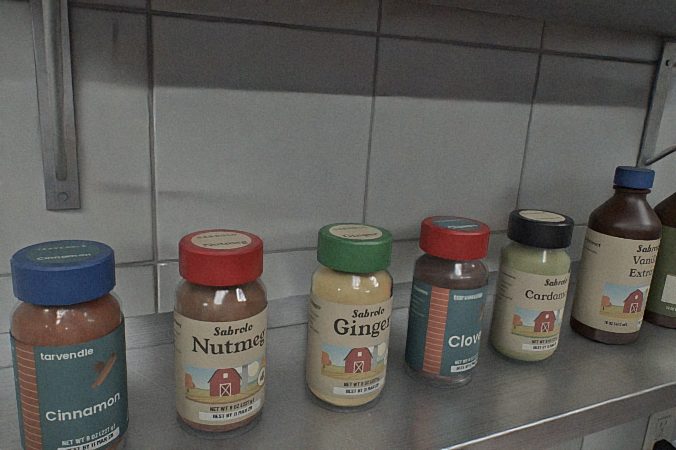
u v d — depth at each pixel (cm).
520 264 49.0
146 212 47.1
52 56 30.6
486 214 64.0
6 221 42.7
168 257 49.0
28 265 30.7
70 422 32.8
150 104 45.2
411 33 53.6
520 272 48.9
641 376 50.4
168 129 46.1
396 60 53.7
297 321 56.1
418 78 55.3
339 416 41.6
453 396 45.2
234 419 37.8
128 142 45.0
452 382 46.6
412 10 53.0
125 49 43.1
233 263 35.2
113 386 34.2
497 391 46.4
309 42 49.4
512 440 41.7
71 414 32.7
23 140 41.7
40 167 42.7
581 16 54.6
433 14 54.1
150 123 45.5
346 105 52.6
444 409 43.4
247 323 36.4
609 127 69.1
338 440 38.9
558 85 63.6
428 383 46.9
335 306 39.7
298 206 53.2
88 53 42.1
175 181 47.5
